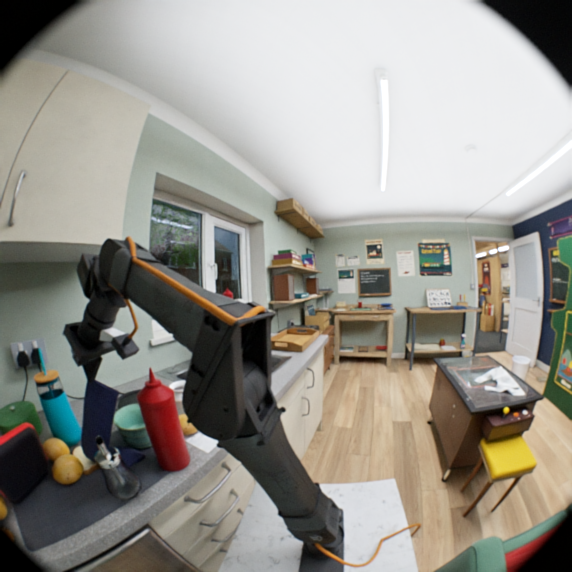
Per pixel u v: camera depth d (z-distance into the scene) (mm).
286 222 2446
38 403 314
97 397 275
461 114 585
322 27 305
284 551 176
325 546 150
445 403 1041
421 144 1054
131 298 206
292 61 531
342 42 378
